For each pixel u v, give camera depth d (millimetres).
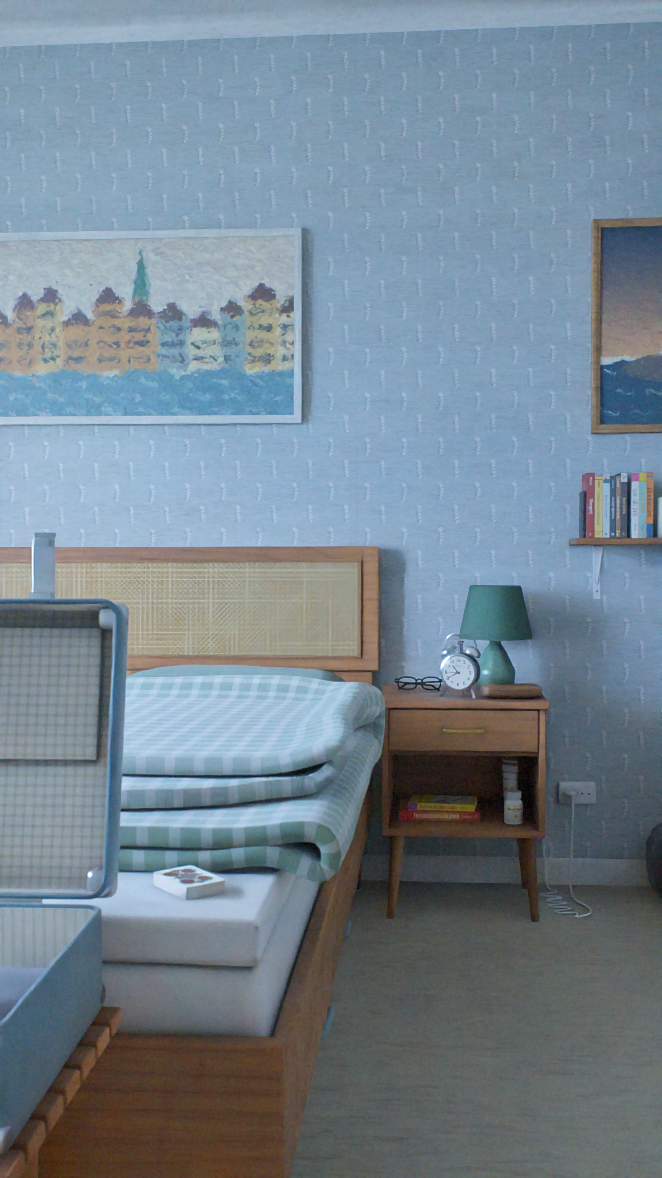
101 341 3397
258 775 1744
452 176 3316
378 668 3321
